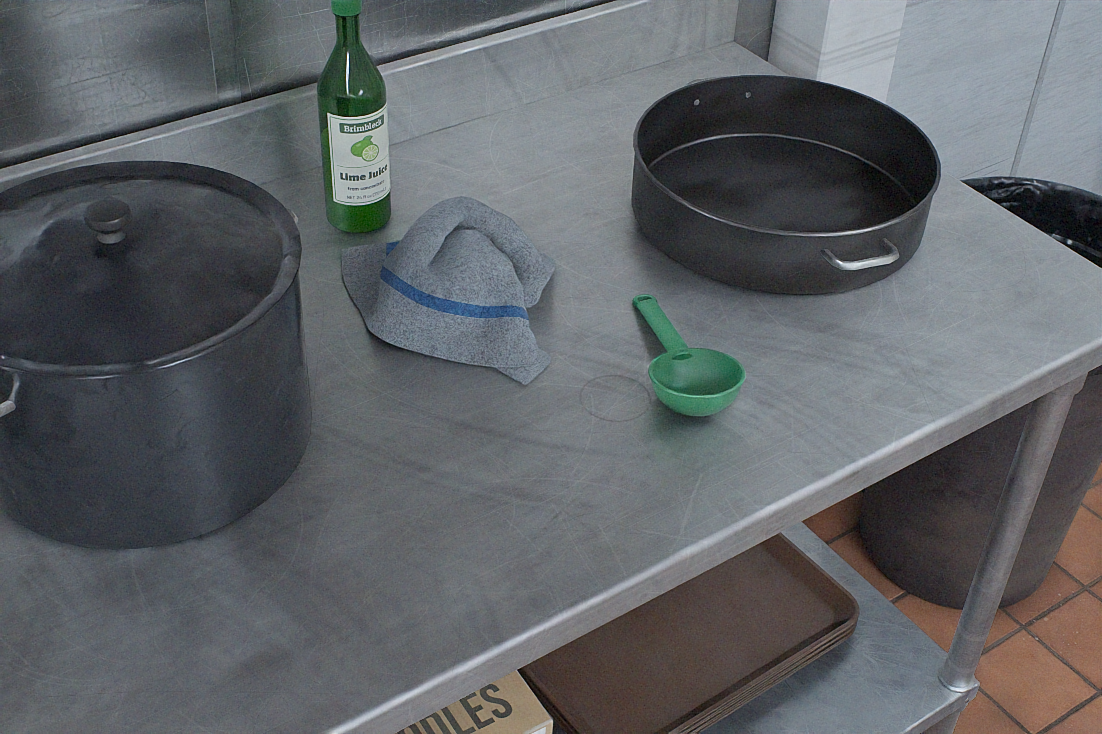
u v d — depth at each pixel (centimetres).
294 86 164.5
